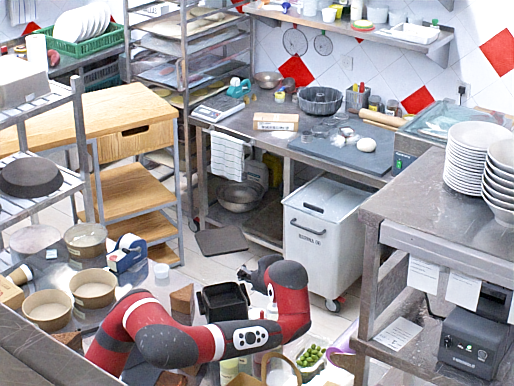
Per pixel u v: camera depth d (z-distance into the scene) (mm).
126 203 4038
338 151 3830
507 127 3671
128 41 4385
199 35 4254
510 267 1531
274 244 4230
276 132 4063
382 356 1841
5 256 3272
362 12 4161
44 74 2855
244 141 3984
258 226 4350
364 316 1835
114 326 1726
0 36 5000
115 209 3975
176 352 1619
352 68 4422
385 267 1878
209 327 1724
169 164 4608
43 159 3095
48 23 5340
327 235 3747
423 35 3872
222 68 4685
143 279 2772
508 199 1598
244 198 4628
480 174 1738
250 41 4672
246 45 4813
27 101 2801
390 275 1874
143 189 4186
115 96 4094
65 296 2565
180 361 1628
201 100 4450
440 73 4116
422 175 1877
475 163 1735
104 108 3940
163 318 1674
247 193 4636
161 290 2717
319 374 2351
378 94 4383
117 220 3939
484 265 1562
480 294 1819
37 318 2502
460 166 1757
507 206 1604
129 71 4456
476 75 3998
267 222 4394
